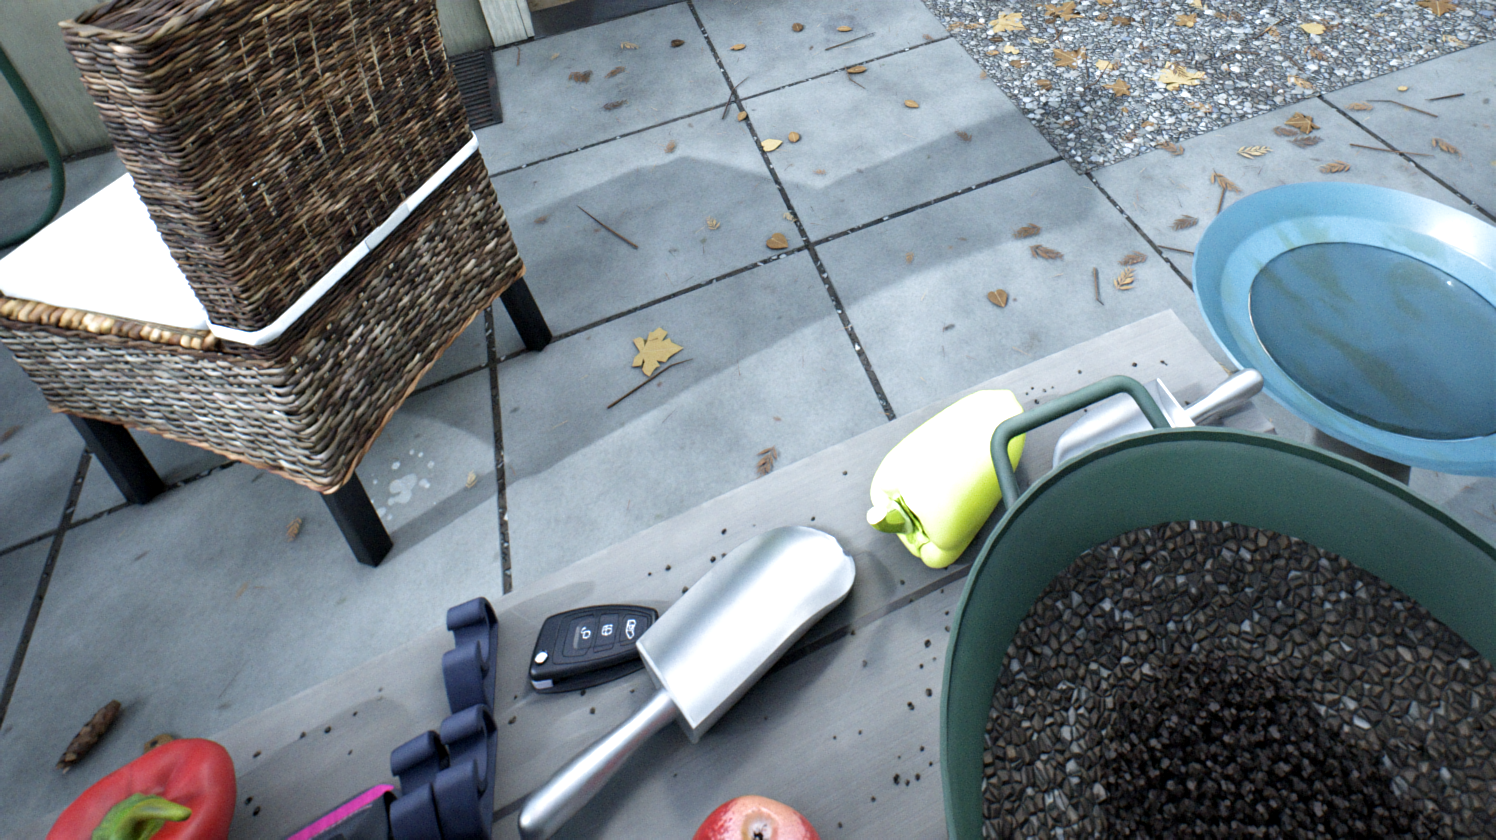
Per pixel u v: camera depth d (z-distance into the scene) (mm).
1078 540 589
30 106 2305
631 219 2277
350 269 1545
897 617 685
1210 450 589
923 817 601
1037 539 568
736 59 2773
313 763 657
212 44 1220
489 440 1845
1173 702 570
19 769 1523
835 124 2496
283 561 1711
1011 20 2812
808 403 1839
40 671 1626
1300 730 553
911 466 688
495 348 2016
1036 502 568
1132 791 533
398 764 608
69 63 2586
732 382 1890
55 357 1605
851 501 750
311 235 1472
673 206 2299
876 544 724
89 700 1582
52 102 2614
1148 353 835
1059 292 2000
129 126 1246
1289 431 1733
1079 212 2177
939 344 1919
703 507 757
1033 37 2740
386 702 679
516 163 2479
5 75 2264
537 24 3008
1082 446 759
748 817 567
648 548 737
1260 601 587
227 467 1869
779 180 2343
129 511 1821
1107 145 2343
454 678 646
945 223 2179
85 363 1590
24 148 2642
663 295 2082
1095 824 527
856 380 1869
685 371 1921
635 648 671
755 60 2761
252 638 1620
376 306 1602
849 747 630
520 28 2930
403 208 1612
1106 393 611
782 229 2206
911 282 2050
